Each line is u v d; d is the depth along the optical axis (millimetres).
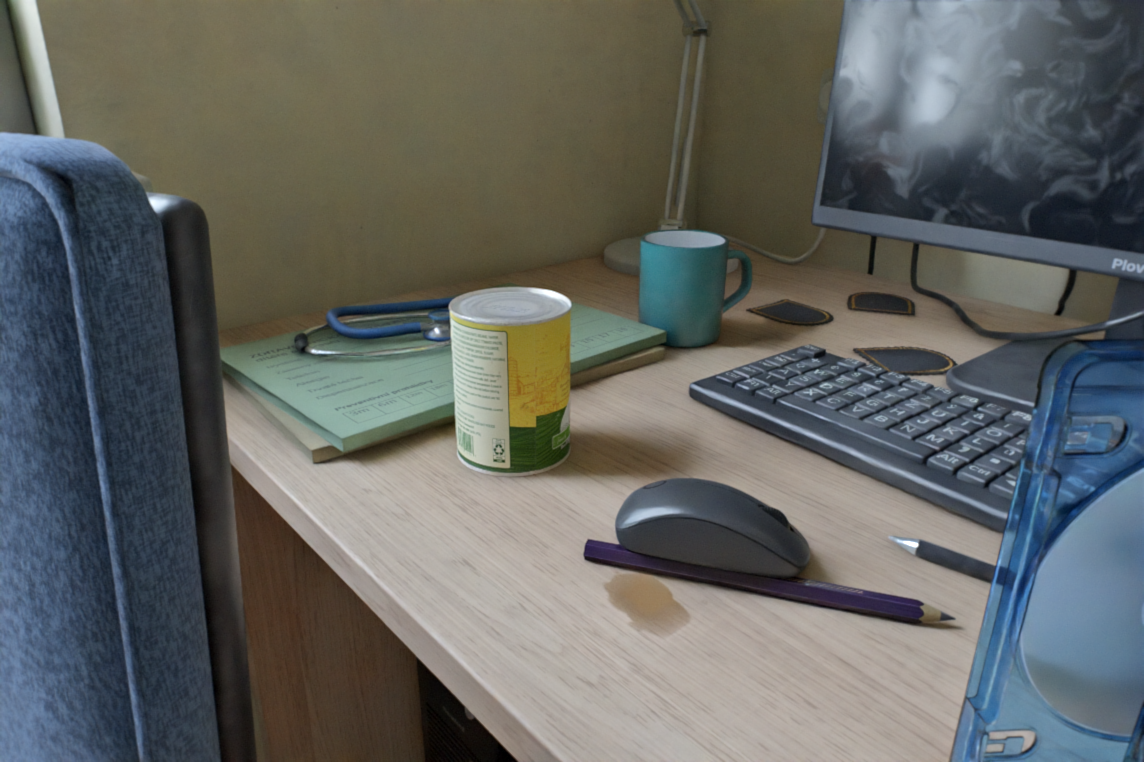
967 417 547
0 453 230
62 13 648
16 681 257
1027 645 274
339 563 446
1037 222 622
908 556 432
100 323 212
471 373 492
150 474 231
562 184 1030
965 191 656
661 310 721
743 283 768
